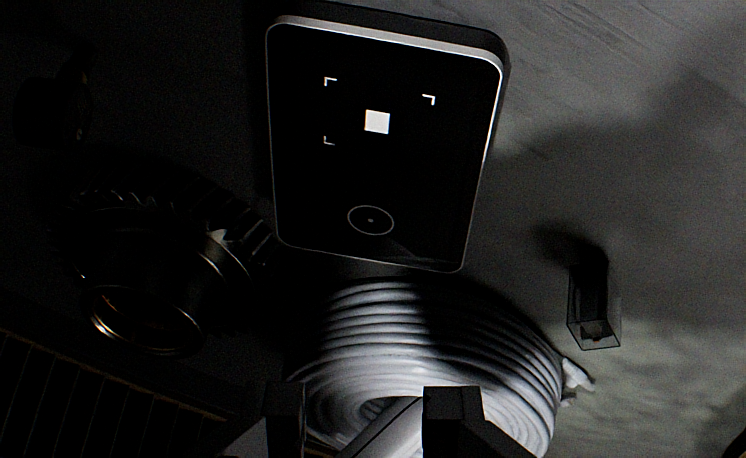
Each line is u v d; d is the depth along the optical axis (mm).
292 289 504
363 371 467
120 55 357
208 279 443
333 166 389
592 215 450
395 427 499
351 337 464
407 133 373
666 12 348
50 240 431
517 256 478
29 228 457
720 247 472
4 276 497
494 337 486
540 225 457
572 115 394
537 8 346
